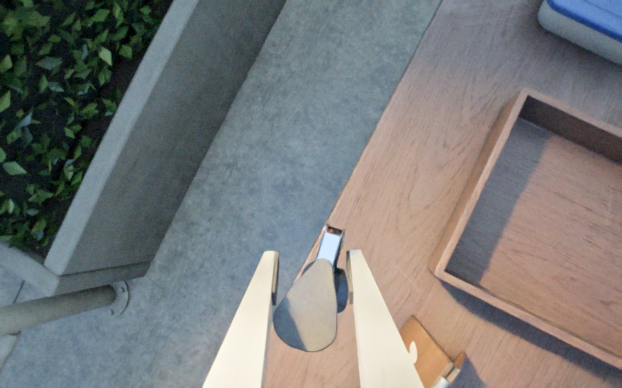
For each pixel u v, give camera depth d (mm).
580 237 533
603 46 514
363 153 585
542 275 538
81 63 859
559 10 484
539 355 543
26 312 1017
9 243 987
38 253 1010
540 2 556
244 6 1122
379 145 582
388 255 576
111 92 969
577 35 522
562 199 537
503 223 547
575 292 531
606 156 528
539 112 505
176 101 1055
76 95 907
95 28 865
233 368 196
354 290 234
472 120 565
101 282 1138
